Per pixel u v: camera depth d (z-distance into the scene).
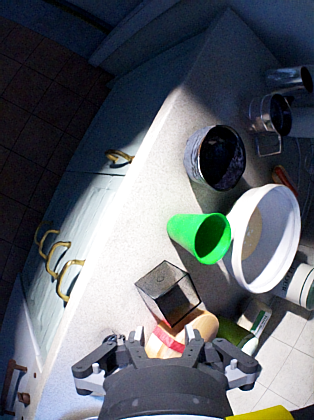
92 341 0.471
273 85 0.585
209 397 0.101
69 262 0.538
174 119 0.479
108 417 0.091
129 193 0.461
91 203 0.684
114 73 1.252
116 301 0.483
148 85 0.748
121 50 1.013
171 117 0.476
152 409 0.088
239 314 0.670
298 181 0.733
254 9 0.511
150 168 0.473
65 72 1.147
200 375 0.122
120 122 0.784
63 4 1.018
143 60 0.919
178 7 0.634
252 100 0.535
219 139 0.503
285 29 0.525
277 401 0.579
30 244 1.227
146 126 0.619
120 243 0.468
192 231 0.424
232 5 0.535
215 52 0.501
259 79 0.585
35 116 1.125
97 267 0.453
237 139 0.478
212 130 0.477
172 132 0.482
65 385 0.453
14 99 1.047
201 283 0.587
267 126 0.516
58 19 1.038
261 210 0.611
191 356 0.173
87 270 0.457
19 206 1.169
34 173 1.181
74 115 1.227
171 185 0.501
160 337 0.512
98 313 0.468
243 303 0.661
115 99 0.984
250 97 0.575
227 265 0.515
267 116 0.499
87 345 0.466
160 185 0.489
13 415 0.577
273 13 0.489
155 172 0.479
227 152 0.515
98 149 0.863
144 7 0.669
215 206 0.567
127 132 0.694
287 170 0.697
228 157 0.517
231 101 0.544
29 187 1.180
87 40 1.160
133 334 0.242
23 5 0.901
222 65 0.517
